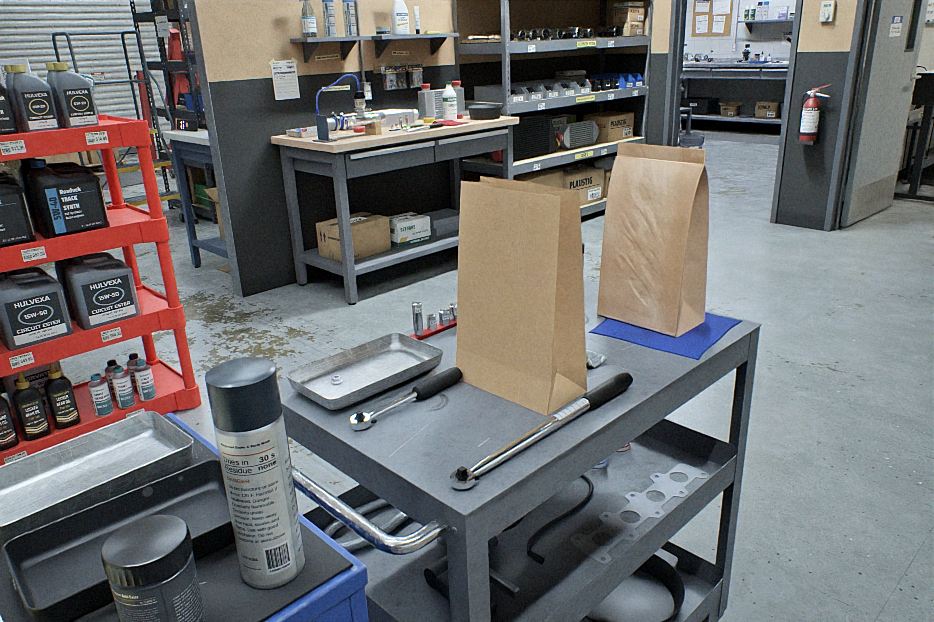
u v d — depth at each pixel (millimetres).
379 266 4106
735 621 1800
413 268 4642
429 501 921
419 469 959
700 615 1533
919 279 4116
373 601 1120
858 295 3909
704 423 2704
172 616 646
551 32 4966
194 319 3914
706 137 9655
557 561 1275
